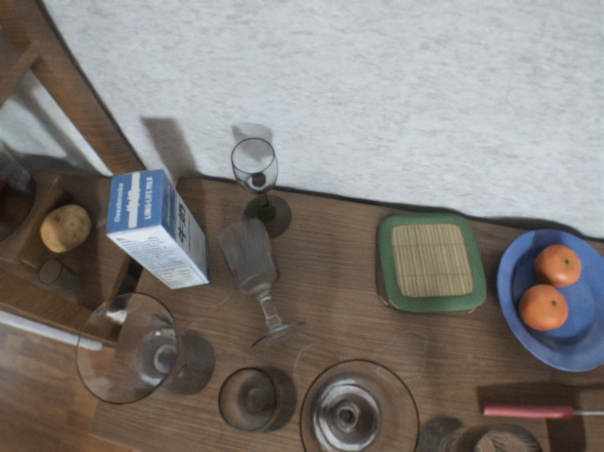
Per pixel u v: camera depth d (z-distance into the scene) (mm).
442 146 441
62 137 583
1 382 1221
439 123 408
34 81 460
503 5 271
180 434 427
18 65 322
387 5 295
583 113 345
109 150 503
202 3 324
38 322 822
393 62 347
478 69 333
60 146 612
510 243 536
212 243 543
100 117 469
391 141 451
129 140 558
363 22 315
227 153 543
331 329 484
